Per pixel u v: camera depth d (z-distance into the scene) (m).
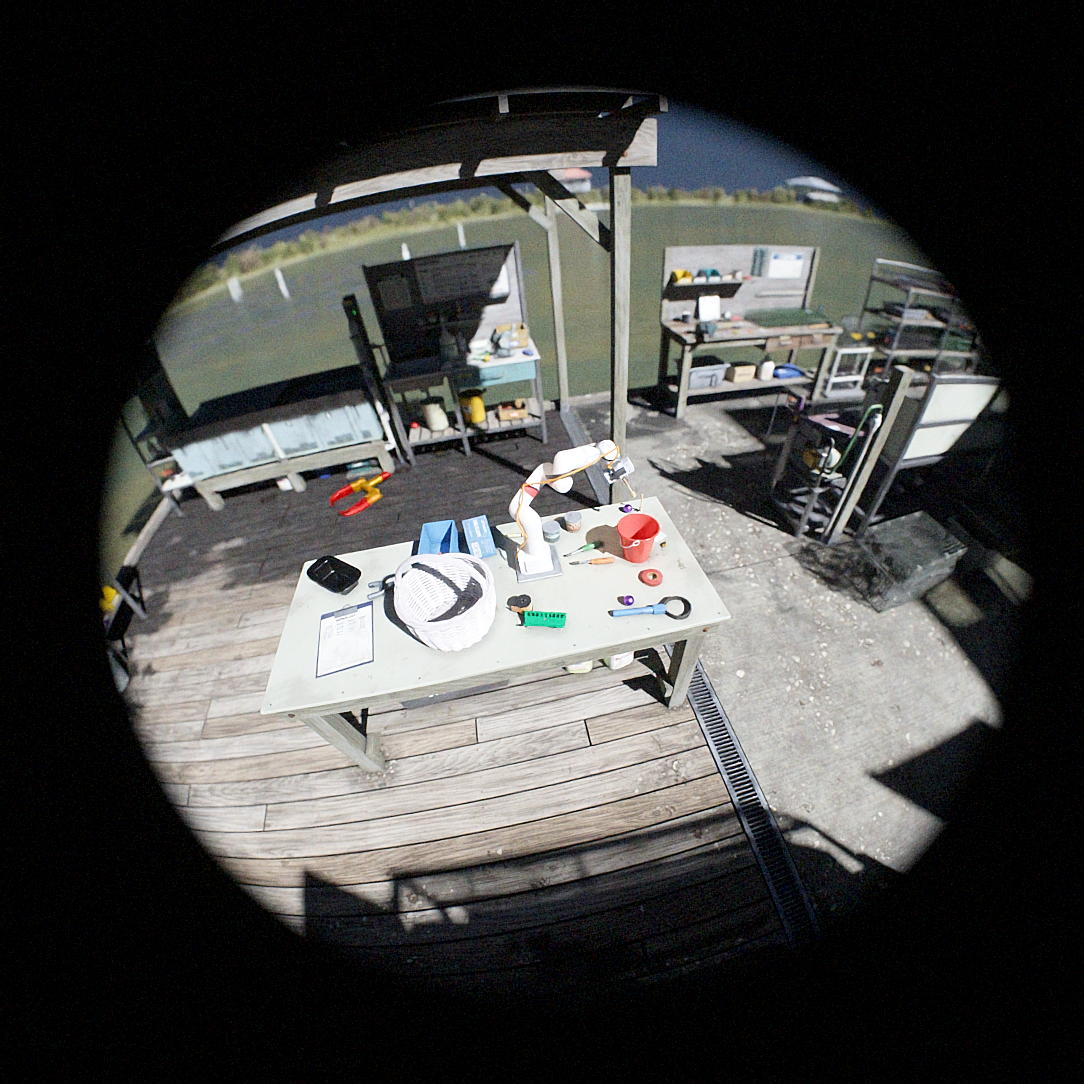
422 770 2.002
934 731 1.900
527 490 1.662
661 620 1.550
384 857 1.709
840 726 2.000
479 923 1.515
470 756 2.045
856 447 3.897
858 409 2.999
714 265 3.984
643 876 1.617
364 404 3.515
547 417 4.695
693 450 3.989
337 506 3.711
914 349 4.512
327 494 3.871
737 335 3.890
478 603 1.378
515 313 3.863
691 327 4.110
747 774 1.888
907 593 2.406
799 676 2.230
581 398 4.807
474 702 1.984
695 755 1.977
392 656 1.509
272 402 3.461
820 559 2.853
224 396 3.782
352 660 1.498
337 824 1.831
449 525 1.884
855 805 1.716
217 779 1.950
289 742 2.119
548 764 1.997
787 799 1.782
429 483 3.870
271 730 2.177
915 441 2.392
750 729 2.044
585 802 1.858
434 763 2.026
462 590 1.675
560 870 1.656
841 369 4.698
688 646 1.730
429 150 1.514
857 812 1.692
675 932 1.450
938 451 2.505
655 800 1.842
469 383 3.667
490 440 4.399
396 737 2.133
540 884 1.620
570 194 1.856
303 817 1.831
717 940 1.407
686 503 3.402
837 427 2.573
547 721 2.158
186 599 2.965
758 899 1.501
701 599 1.609
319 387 3.866
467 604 1.653
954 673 2.117
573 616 1.590
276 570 3.140
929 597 2.528
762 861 1.611
